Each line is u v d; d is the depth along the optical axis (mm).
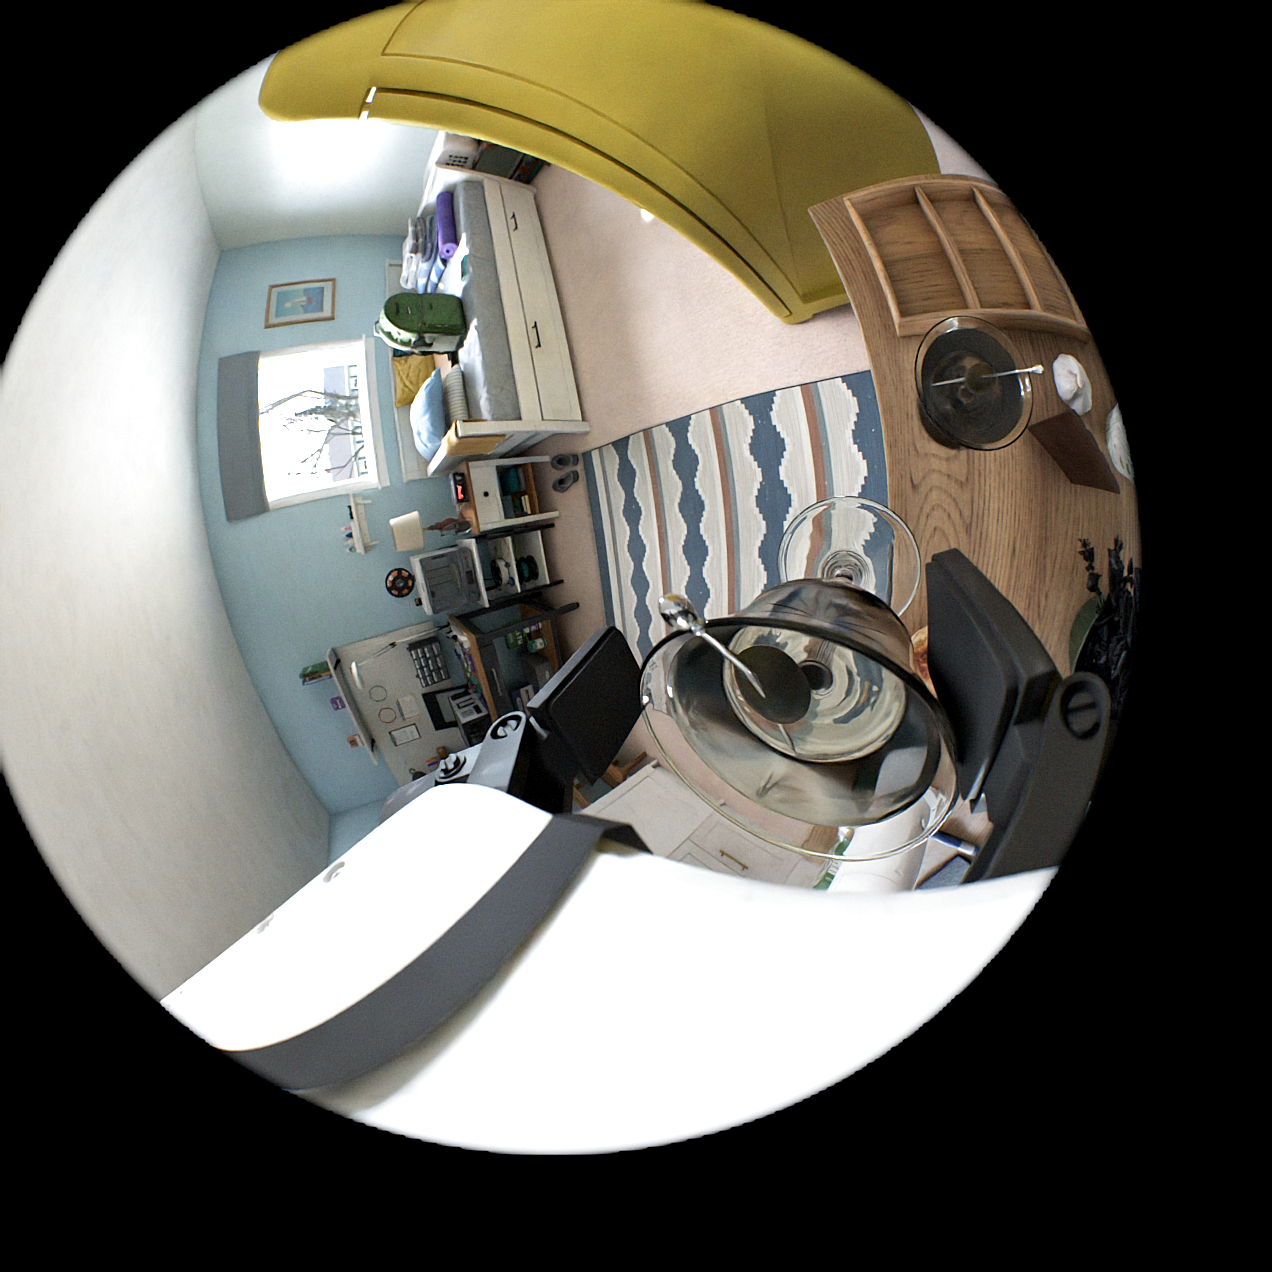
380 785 2085
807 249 350
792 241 341
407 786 75
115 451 508
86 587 364
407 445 2027
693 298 888
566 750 72
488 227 1197
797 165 154
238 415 1354
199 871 401
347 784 1935
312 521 1773
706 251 407
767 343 747
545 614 2041
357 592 1978
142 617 673
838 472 698
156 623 764
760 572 1018
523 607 2518
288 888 835
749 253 387
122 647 515
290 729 1713
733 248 398
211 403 1246
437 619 2306
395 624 2137
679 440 1177
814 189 189
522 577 2238
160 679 701
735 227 323
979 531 127
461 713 1914
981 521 124
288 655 1722
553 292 1435
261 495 1537
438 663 2161
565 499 2013
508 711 2689
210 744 895
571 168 230
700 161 200
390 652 2105
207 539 1361
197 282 784
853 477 662
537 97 107
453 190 1138
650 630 1613
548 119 142
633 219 904
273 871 822
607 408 1475
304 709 1779
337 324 1634
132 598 626
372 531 2004
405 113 96
